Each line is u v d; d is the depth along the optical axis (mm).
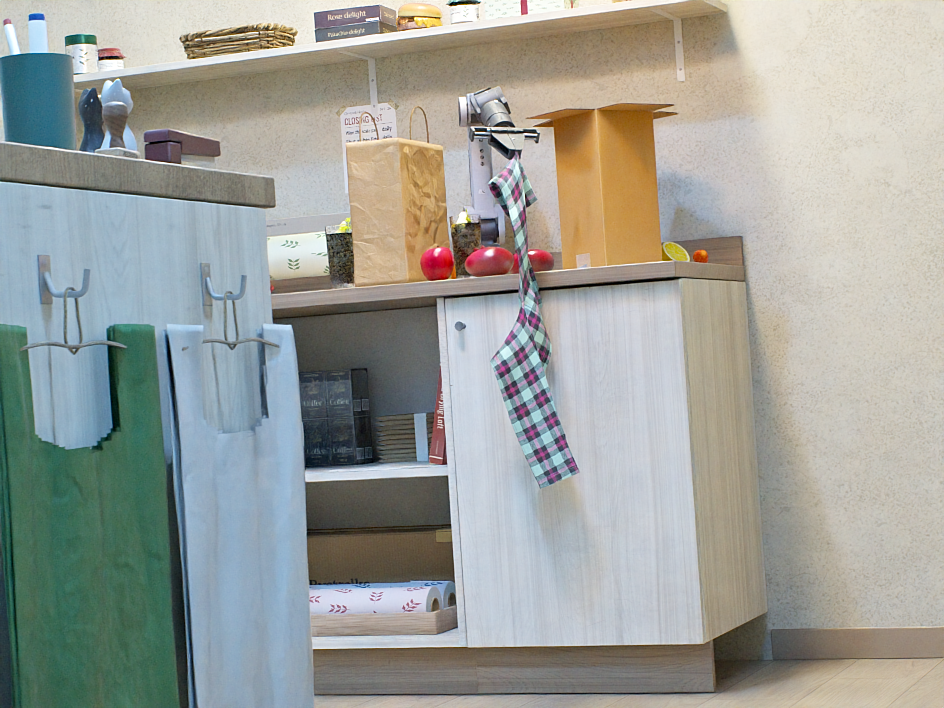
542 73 5084
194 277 2153
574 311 4507
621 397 4471
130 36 5508
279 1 5344
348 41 5032
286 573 2224
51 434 1899
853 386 4815
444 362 4623
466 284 4572
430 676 4697
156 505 1992
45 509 1835
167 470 2080
